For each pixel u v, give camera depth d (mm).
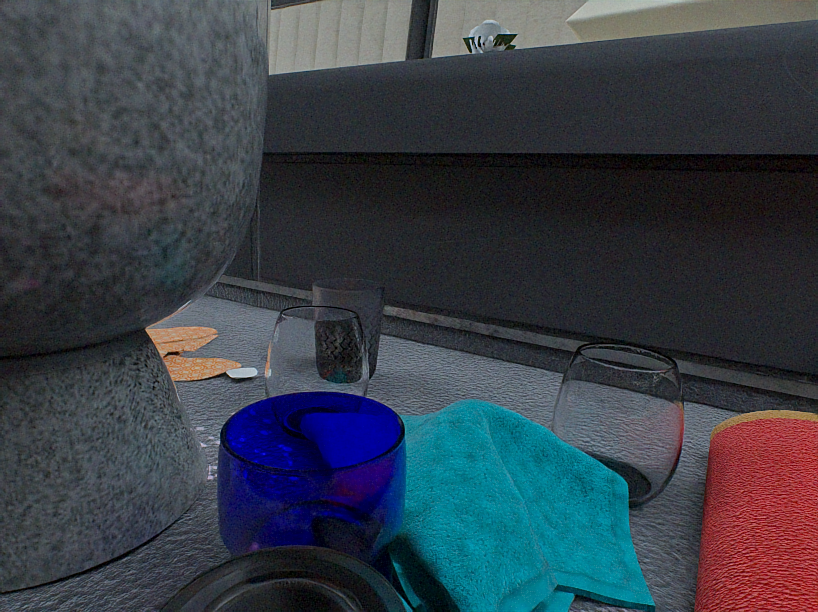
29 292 214
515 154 600
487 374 617
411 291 723
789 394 514
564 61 540
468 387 572
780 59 446
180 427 338
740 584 238
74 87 193
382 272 744
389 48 1235
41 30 182
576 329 611
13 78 181
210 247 274
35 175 194
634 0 601
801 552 244
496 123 586
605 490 327
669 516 352
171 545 299
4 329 223
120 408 293
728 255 519
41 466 264
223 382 549
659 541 326
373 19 1255
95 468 279
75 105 195
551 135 556
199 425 449
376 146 674
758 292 511
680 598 279
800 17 512
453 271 684
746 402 534
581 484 330
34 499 262
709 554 274
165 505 308
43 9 181
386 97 655
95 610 251
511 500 280
